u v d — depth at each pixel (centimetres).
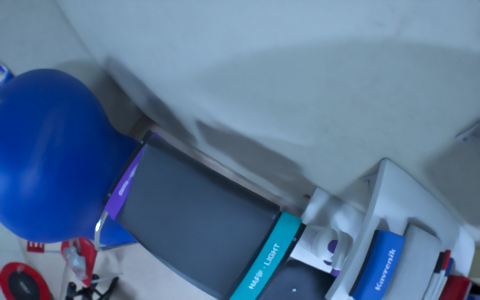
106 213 35.4
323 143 32.4
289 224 34.8
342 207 53.1
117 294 86.8
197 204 29.6
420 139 15.9
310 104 25.3
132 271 97.5
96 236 33.2
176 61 33.7
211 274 28.4
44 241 21.1
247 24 17.8
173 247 29.9
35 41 21.9
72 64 53.0
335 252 29.2
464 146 10.1
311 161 42.3
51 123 22.6
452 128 10.6
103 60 61.2
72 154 29.3
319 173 45.8
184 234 30.0
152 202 31.5
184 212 30.2
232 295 29.1
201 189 29.3
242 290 29.6
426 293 13.1
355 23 11.0
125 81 72.9
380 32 10.1
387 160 23.2
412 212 20.1
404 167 22.3
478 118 6.4
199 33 22.8
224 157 97.2
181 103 56.9
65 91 27.7
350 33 12.3
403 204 20.6
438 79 8.8
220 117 49.6
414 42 8.3
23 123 14.5
